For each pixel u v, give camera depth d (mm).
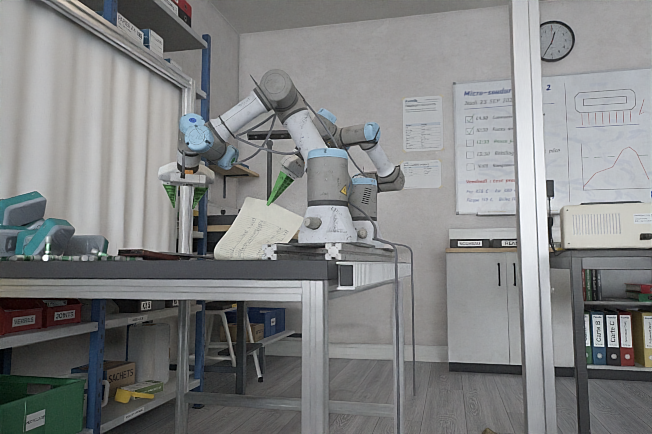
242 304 2645
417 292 3840
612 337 3166
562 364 3194
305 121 1263
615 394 2814
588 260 1646
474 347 3317
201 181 1379
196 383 2514
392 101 4019
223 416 2406
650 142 3575
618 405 2597
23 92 1368
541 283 1933
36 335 1556
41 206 1279
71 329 1698
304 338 791
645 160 3571
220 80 3973
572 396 2768
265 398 1880
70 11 1456
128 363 2326
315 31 4217
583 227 1799
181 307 1996
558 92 3740
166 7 2326
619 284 3494
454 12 3977
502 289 3312
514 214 3700
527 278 1945
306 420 778
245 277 813
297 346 3958
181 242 2025
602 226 1780
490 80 3850
